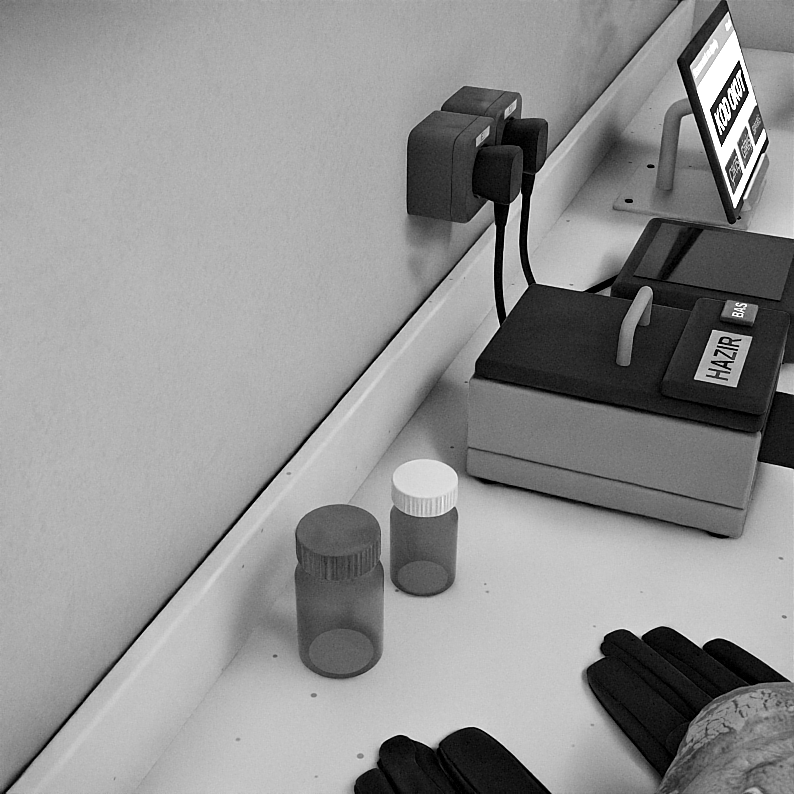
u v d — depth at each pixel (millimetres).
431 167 868
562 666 693
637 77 1487
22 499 519
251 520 693
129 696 586
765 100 1586
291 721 655
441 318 935
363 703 667
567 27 1228
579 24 1273
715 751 519
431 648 704
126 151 539
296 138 697
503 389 795
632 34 1546
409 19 822
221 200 629
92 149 515
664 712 648
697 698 660
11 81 458
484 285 1030
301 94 691
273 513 705
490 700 670
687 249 1055
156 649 604
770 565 772
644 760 634
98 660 607
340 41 726
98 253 535
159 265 585
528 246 1147
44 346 512
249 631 708
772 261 1036
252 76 633
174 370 619
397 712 662
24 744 560
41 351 510
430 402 937
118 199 541
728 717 529
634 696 658
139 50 532
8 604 525
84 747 556
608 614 731
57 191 498
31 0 459
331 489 787
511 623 723
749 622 726
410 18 824
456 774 617
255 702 667
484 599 741
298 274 738
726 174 1169
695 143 1443
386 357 855
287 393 759
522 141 922
